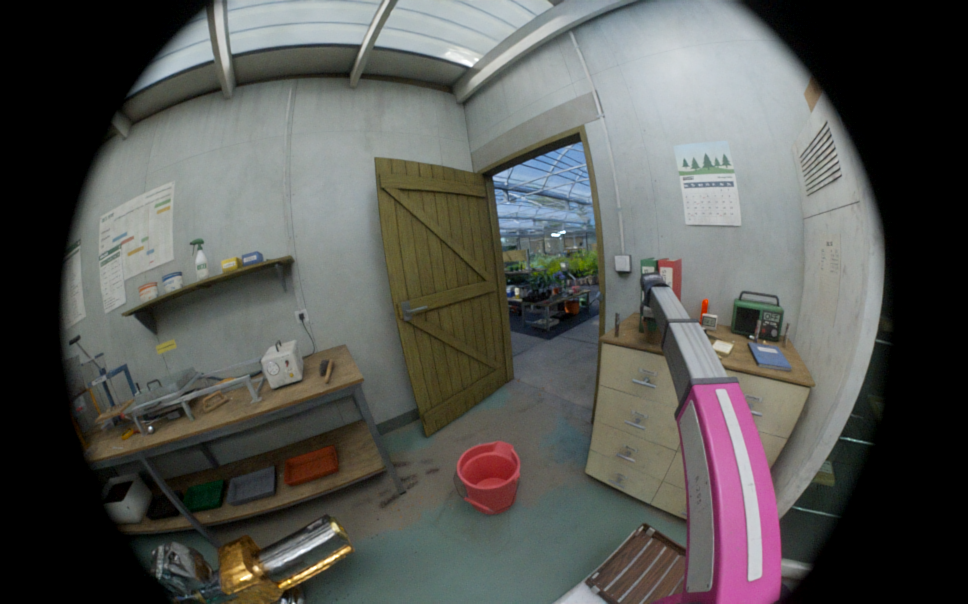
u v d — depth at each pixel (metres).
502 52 1.133
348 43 0.807
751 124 0.360
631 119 0.848
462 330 1.917
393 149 1.518
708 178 0.671
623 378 0.884
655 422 0.781
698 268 0.866
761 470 0.126
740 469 0.147
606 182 1.127
